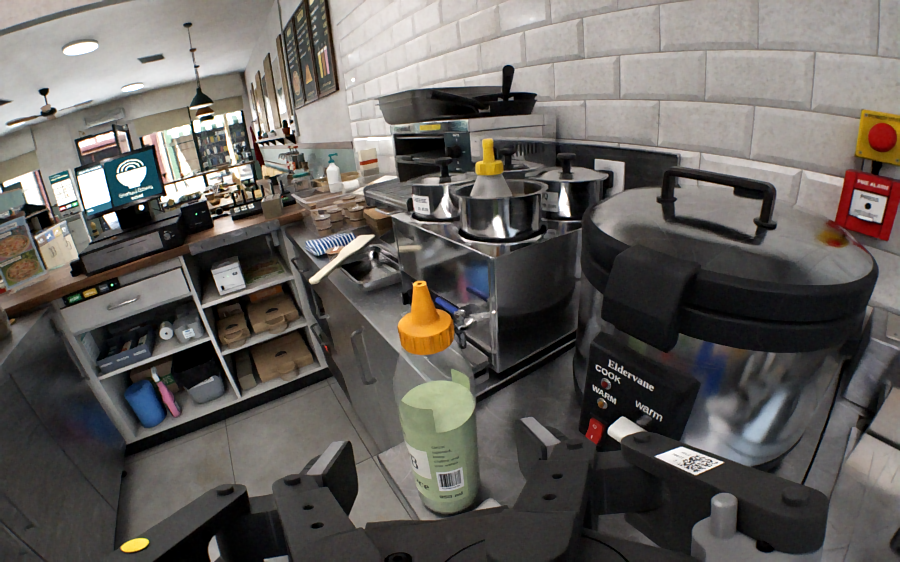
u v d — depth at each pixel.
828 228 0.280
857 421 0.368
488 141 0.517
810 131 0.449
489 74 1.062
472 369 0.545
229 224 1.591
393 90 1.582
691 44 0.565
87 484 0.969
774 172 0.526
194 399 1.685
